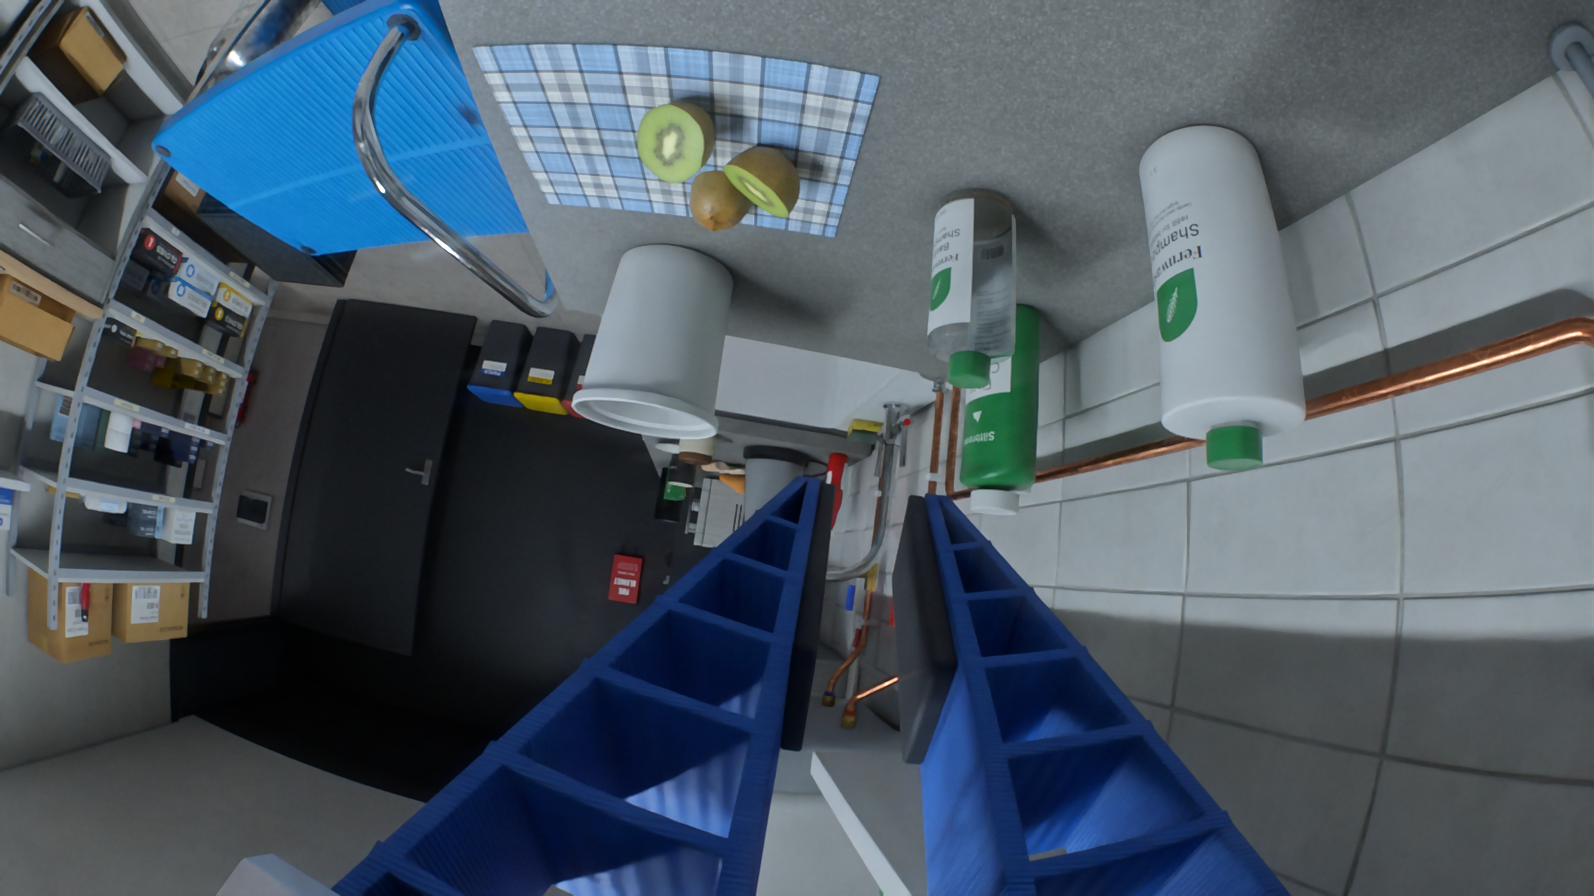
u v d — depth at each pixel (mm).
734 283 620
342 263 1740
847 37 283
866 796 513
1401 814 197
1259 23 202
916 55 290
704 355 553
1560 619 135
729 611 55
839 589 1570
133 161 901
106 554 1169
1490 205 185
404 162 657
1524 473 172
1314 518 326
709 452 1405
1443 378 215
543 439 3487
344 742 2211
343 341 2883
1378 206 276
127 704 1196
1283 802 287
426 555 3188
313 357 3155
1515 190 164
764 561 64
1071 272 503
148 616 1223
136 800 874
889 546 1235
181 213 1195
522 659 3234
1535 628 150
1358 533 287
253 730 1864
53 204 651
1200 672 403
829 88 325
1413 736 210
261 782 1498
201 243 1555
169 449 1424
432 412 3000
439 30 434
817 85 323
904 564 69
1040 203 412
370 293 2846
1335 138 254
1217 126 284
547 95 336
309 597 2609
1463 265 213
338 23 396
